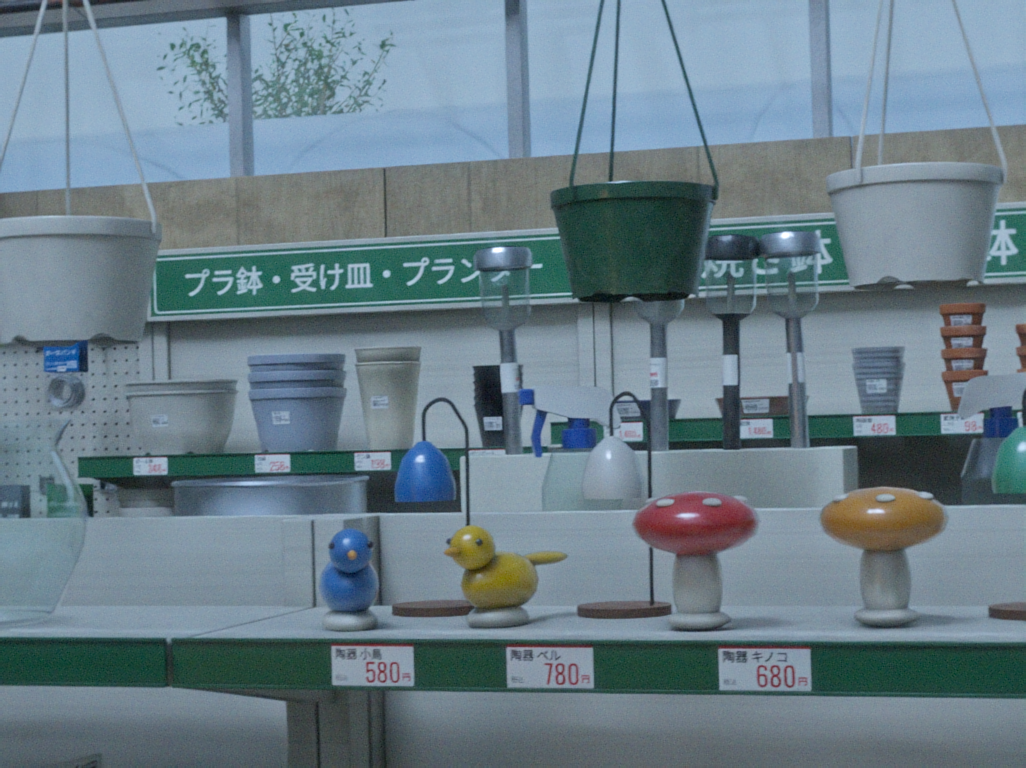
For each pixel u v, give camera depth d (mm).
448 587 1965
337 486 2183
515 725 1944
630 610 1713
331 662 1591
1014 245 3599
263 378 3741
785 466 2053
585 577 1925
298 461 3682
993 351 3642
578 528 1927
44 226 1959
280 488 2149
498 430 3613
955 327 3374
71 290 1972
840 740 1853
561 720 1930
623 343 3841
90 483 4166
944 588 1827
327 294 3979
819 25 3919
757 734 1876
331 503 2176
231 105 4279
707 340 3794
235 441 4073
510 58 4100
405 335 3969
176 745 2047
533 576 1691
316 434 3749
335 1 4195
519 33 4095
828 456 2041
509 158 3996
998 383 1971
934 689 1455
